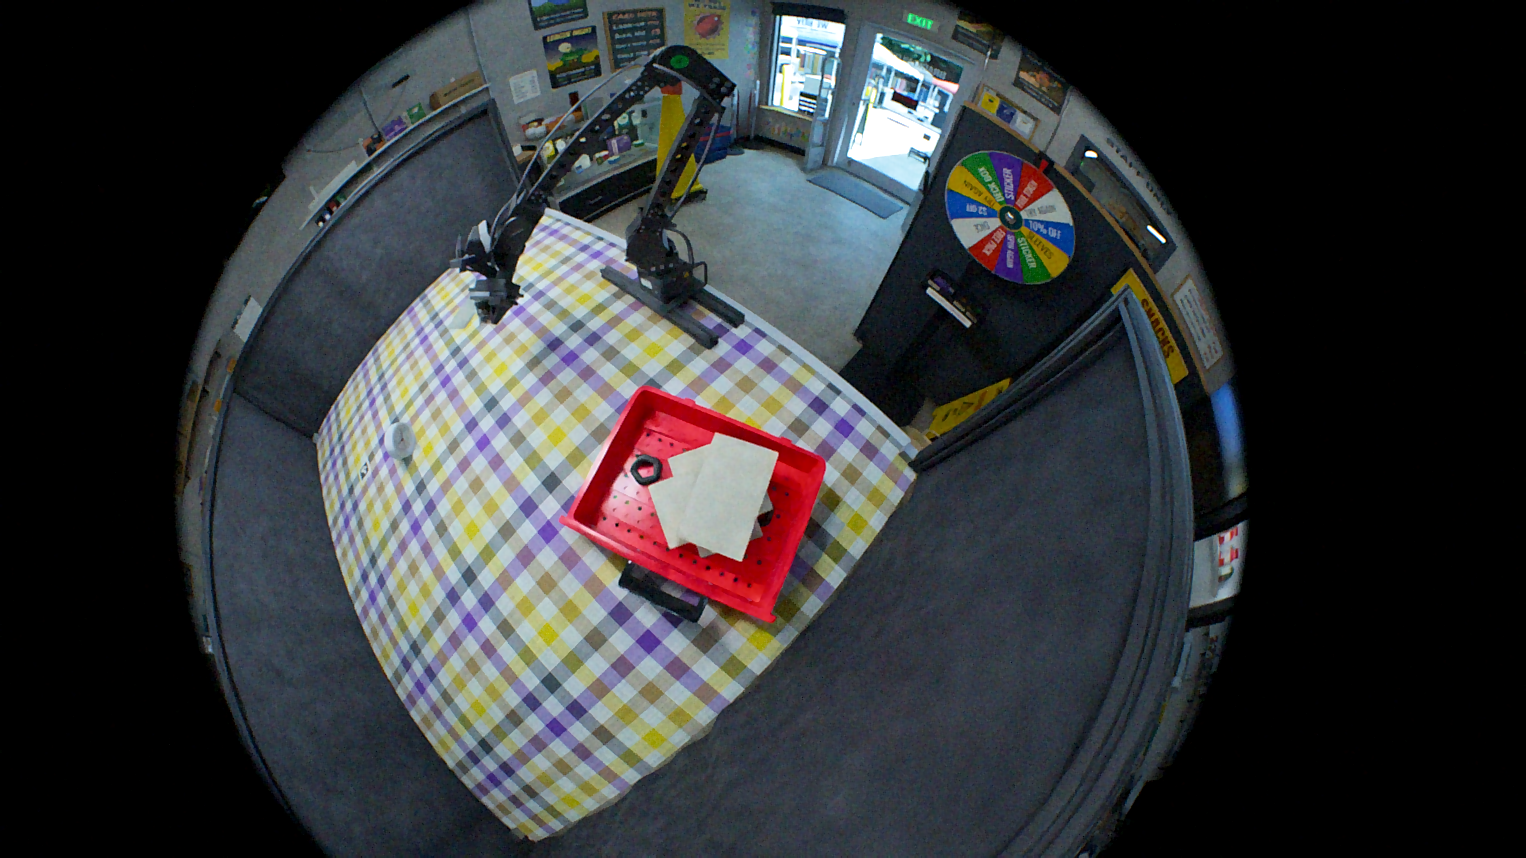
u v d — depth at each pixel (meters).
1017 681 0.124
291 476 0.468
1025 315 0.862
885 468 0.635
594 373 0.688
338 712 0.259
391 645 0.514
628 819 0.337
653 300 0.699
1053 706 0.083
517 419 0.661
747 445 0.530
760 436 0.561
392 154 0.585
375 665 0.480
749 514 0.509
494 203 0.775
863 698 0.258
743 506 0.512
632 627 0.557
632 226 0.525
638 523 0.577
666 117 1.385
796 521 0.551
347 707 0.296
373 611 0.532
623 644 0.549
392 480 0.625
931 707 0.175
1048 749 0.065
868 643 0.341
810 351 1.757
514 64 0.581
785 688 0.427
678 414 0.613
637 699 0.522
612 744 0.494
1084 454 0.171
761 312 1.828
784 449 0.564
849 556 0.590
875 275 1.967
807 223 2.122
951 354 1.357
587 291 0.759
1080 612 0.108
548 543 0.594
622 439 0.587
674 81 0.229
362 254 0.476
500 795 0.433
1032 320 0.847
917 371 1.629
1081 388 0.207
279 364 0.365
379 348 0.755
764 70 1.632
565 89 1.074
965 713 0.142
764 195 2.241
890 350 1.676
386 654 0.505
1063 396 0.242
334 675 0.322
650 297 0.702
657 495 0.542
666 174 0.419
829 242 2.055
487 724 0.487
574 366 0.694
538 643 0.543
